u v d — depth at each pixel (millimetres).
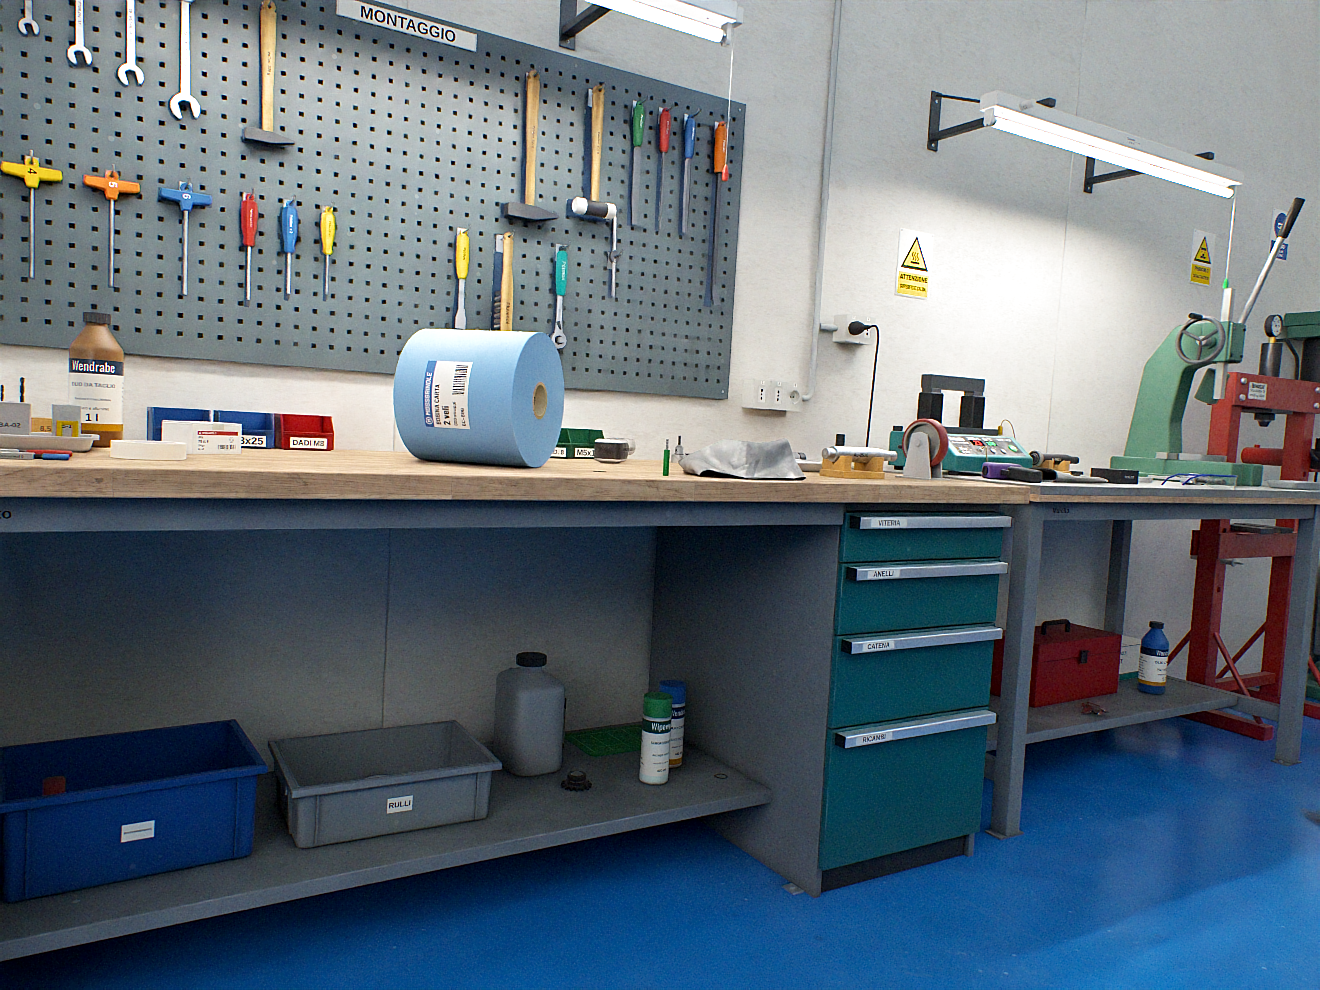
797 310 2895
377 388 2265
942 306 3211
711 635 2429
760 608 2261
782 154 2816
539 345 1845
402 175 2238
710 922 1968
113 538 2011
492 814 1998
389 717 2350
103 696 2028
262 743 2201
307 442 2067
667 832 2388
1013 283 3382
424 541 2356
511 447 1786
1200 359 3240
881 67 2982
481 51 2310
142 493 1302
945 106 3137
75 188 1913
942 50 3108
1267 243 4195
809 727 2110
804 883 2120
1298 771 3150
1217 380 3228
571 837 1951
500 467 1824
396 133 2223
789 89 2808
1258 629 3999
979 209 3261
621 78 2508
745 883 2144
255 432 2009
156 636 2069
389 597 2324
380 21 2183
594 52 2478
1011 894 2169
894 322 3105
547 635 2553
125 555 2025
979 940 1962
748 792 2195
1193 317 3150
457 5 2286
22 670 1950
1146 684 3310
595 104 2429
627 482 1692
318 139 2137
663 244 2616
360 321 2217
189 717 2117
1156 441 3372
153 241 1989
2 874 1561
